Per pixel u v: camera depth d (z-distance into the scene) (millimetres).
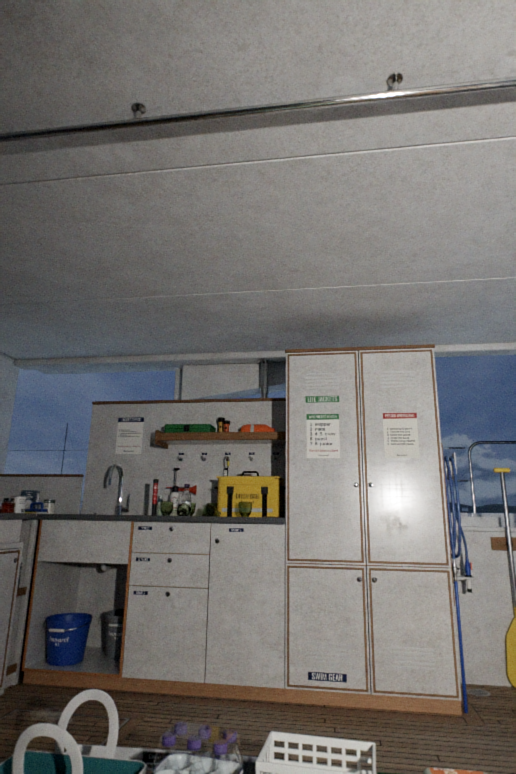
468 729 2288
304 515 2786
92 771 1278
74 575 3363
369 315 2977
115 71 1370
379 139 1599
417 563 2632
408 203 1920
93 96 1453
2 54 1325
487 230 2089
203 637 2702
